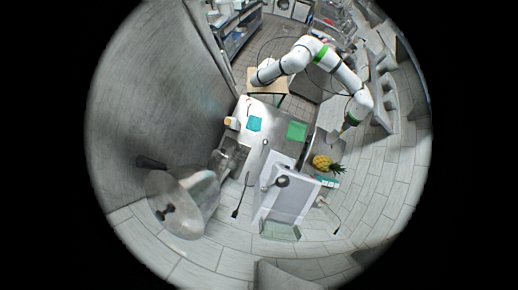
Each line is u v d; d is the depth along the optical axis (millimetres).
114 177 82
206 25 195
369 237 162
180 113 296
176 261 76
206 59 293
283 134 746
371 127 481
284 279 66
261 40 1811
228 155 428
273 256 196
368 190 346
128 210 98
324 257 178
